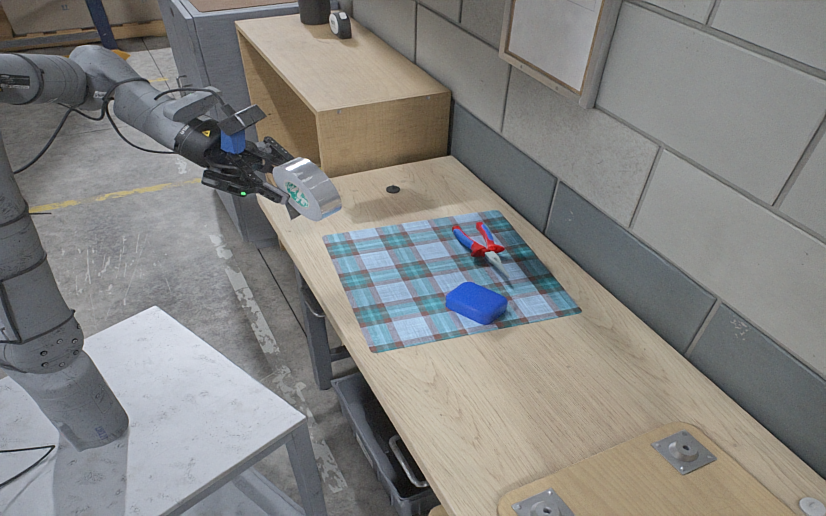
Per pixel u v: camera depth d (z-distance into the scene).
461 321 1.128
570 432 0.949
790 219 0.815
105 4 4.121
